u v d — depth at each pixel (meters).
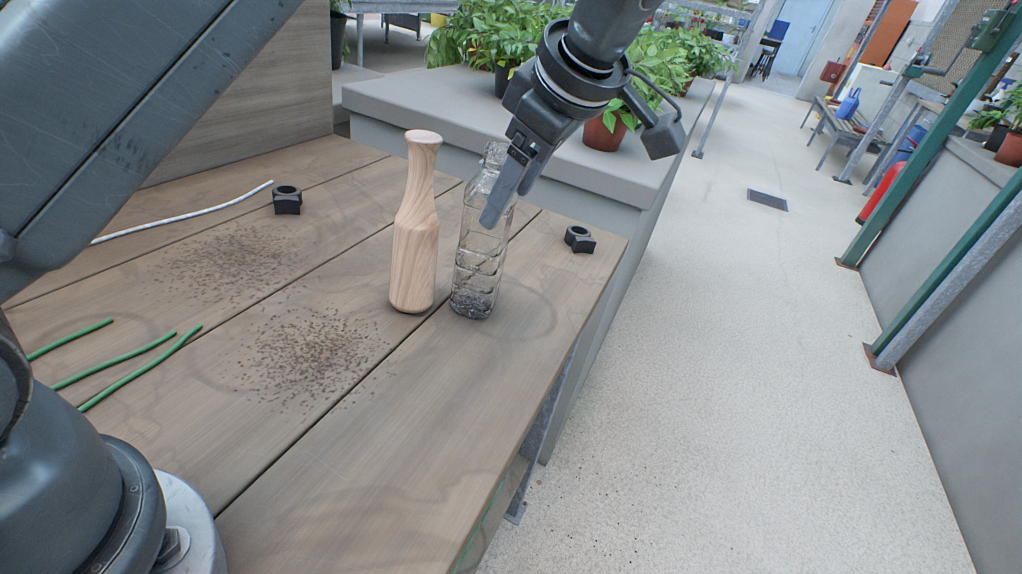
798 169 4.521
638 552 1.198
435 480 0.377
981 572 1.307
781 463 1.519
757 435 1.600
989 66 2.220
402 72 2.990
